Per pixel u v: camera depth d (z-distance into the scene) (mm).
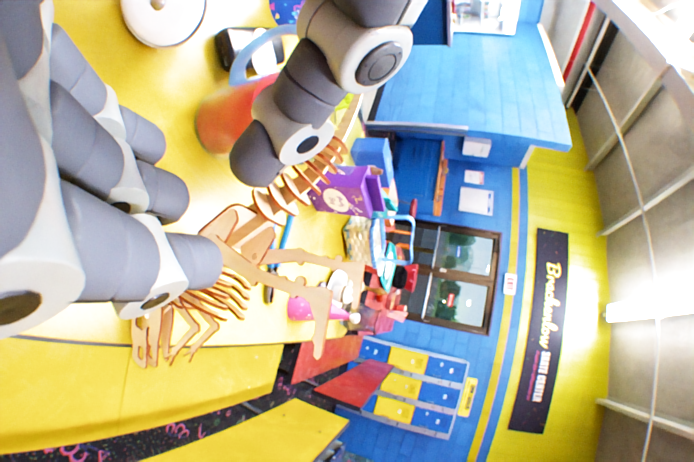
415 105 2788
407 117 2754
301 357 1330
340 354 2004
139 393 462
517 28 2872
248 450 547
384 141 765
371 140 781
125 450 693
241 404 873
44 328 140
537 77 2476
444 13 1408
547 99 2341
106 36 142
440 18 1457
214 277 79
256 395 959
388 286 1821
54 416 258
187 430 1051
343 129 202
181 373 594
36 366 243
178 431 992
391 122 2787
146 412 475
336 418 930
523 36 2781
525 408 2946
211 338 369
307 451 632
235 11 272
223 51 270
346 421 923
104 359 383
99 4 120
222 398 761
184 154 277
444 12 1400
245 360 874
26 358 228
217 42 261
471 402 3233
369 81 71
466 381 3363
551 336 3176
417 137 4347
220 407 751
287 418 815
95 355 364
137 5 136
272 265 486
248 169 94
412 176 4114
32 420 213
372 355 3460
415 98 2828
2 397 171
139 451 759
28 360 231
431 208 4129
